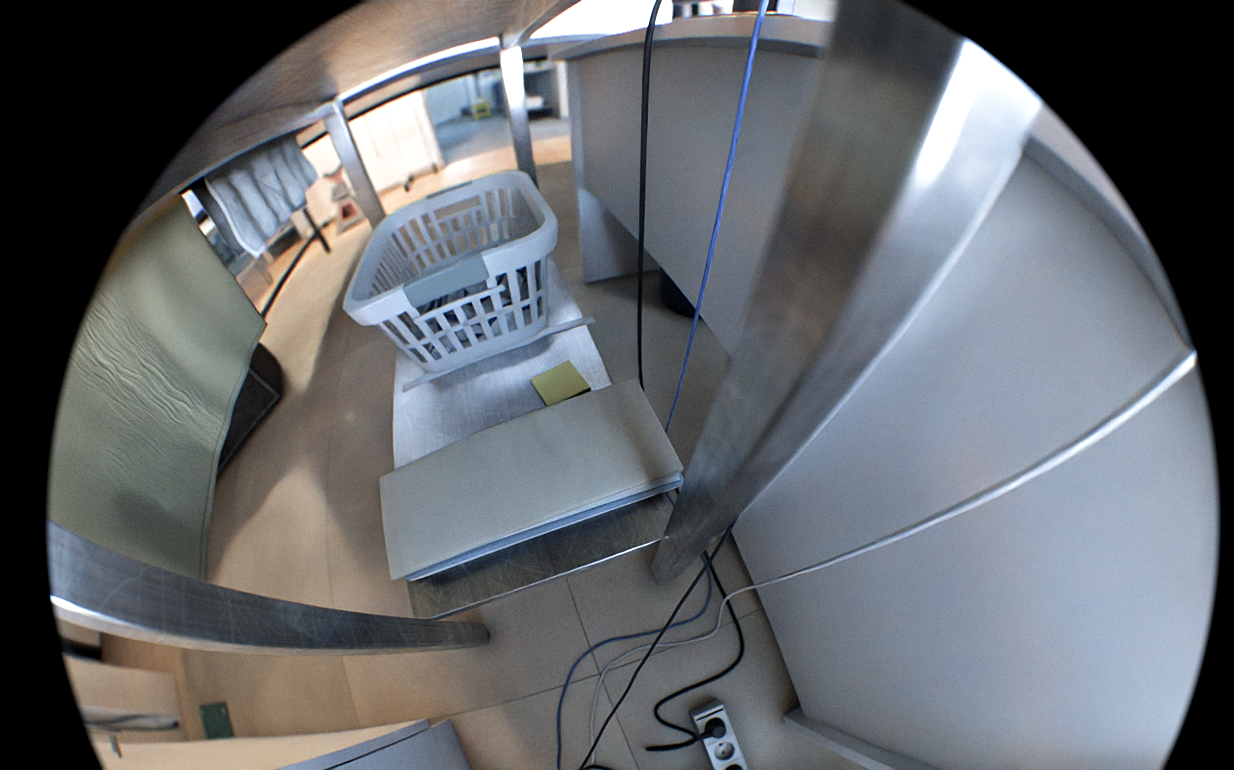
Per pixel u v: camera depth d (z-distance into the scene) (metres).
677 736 0.570
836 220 0.055
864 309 0.070
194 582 0.092
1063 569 0.093
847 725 0.385
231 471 0.731
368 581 0.643
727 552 0.682
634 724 0.577
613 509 0.469
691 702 0.591
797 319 0.089
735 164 0.216
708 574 0.664
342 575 0.643
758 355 0.117
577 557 0.452
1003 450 0.127
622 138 0.351
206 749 0.183
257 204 0.134
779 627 0.545
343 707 0.546
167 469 0.101
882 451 0.236
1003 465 0.130
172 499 0.107
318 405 0.803
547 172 1.380
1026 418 0.104
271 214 0.171
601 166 0.477
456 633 0.478
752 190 0.222
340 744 0.303
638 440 0.436
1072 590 0.086
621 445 0.433
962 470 0.164
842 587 0.346
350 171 0.301
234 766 0.134
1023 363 0.093
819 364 0.093
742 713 0.583
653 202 0.393
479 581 0.438
